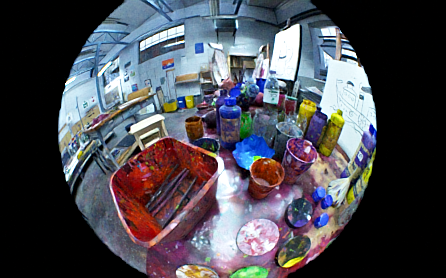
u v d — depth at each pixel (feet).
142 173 0.562
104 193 1.801
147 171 0.600
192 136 1.360
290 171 0.609
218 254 0.275
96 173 2.498
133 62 8.059
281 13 3.559
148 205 0.532
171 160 0.791
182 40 7.881
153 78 9.771
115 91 9.645
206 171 0.627
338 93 0.883
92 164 2.924
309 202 0.409
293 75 2.335
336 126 0.593
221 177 0.851
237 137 1.112
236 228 0.448
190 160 0.685
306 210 0.367
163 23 5.751
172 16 5.321
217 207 0.606
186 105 11.840
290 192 0.599
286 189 0.636
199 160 0.616
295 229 0.301
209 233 0.425
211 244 0.348
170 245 0.297
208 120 1.569
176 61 8.982
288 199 0.551
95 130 1.543
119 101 10.275
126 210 0.241
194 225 0.447
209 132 1.539
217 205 0.621
